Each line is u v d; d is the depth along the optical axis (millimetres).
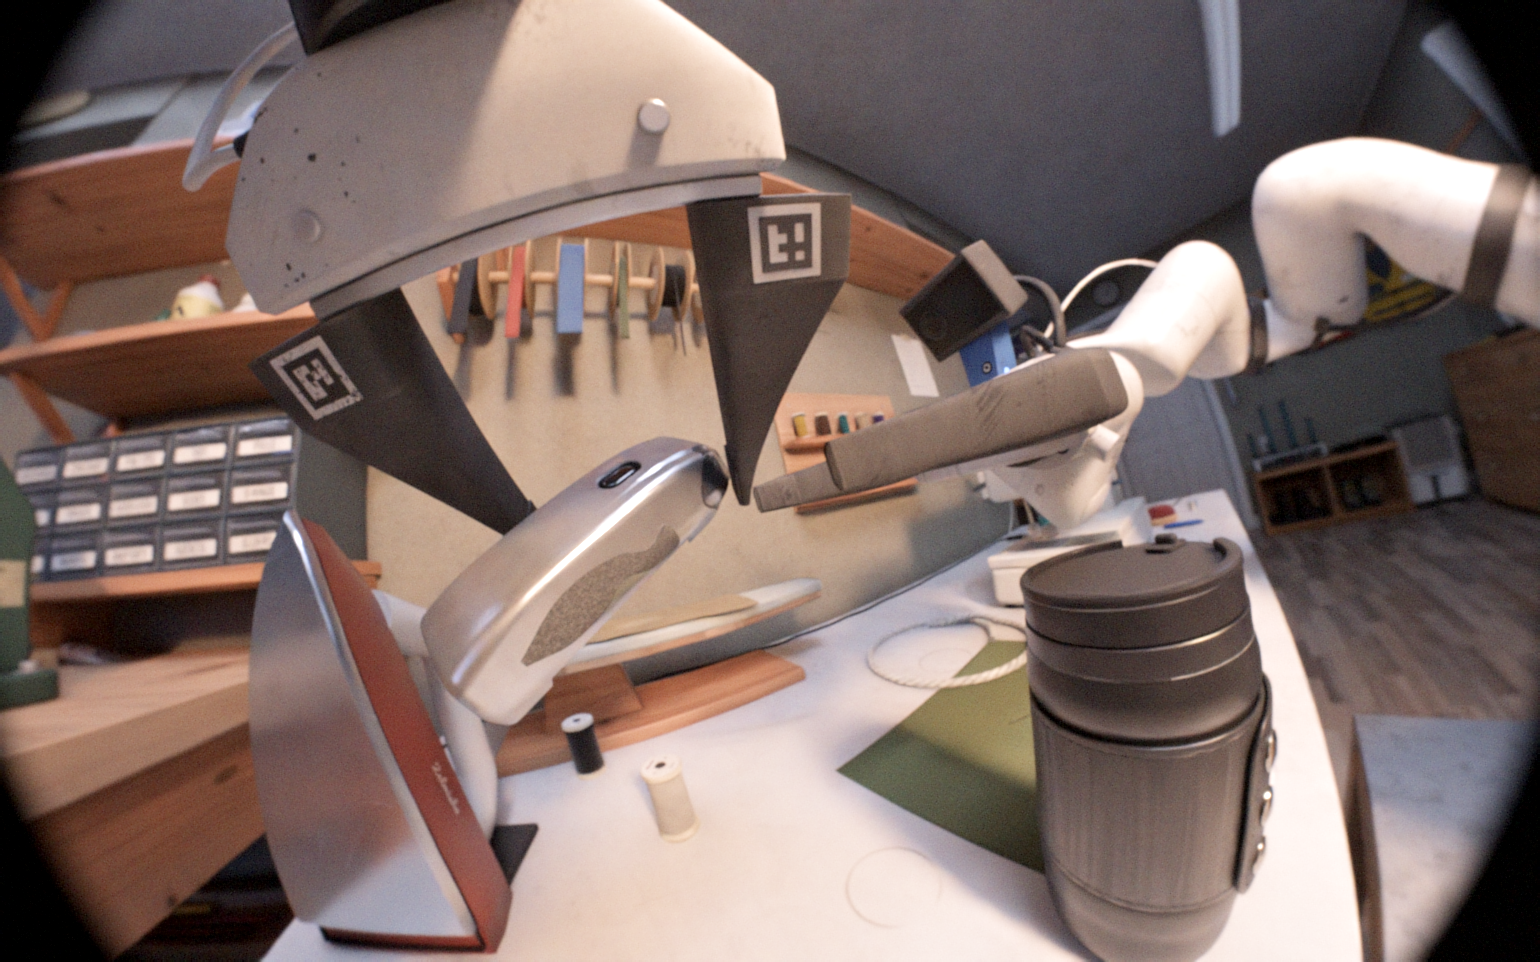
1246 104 650
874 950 85
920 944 82
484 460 97
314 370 51
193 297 185
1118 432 199
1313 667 458
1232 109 675
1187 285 190
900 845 140
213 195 185
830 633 578
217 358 202
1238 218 1275
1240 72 534
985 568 722
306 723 81
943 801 164
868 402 874
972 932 80
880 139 1155
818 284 85
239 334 199
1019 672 281
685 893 128
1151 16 491
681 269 563
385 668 119
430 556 398
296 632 90
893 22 694
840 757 240
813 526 715
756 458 126
